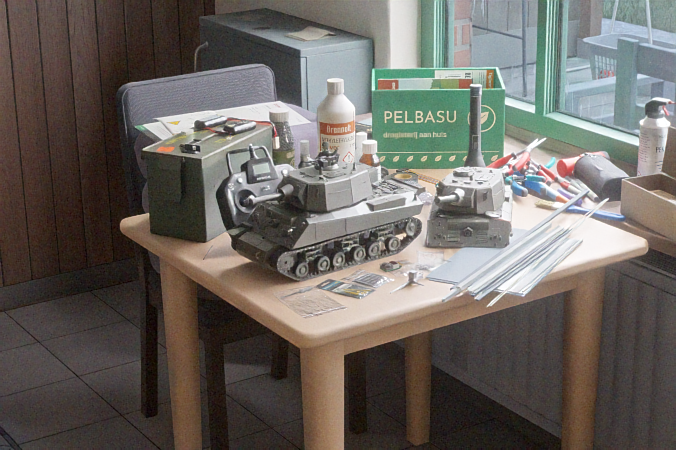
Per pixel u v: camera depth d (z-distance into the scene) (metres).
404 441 3.707
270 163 2.972
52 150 4.555
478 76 3.605
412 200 2.896
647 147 3.143
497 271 2.763
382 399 3.942
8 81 4.410
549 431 3.482
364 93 4.000
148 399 3.833
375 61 3.992
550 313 3.388
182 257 2.902
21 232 4.573
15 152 4.487
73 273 4.716
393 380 4.056
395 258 2.874
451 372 3.794
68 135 4.572
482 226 2.930
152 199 3.006
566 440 3.132
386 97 3.400
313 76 3.889
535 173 3.371
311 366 2.652
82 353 4.268
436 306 2.663
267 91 3.796
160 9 4.632
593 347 3.044
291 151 3.244
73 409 3.914
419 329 2.775
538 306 3.422
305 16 4.264
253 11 4.381
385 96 3.400
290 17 4.279
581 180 3.308
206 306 3.409
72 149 4.593
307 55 3.860
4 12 4.343
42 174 4.559
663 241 2.967
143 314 3.729
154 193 2.999
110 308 4.600
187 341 3.184
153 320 3.737
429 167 3.455
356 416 3.723
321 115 3.195
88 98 4.576
